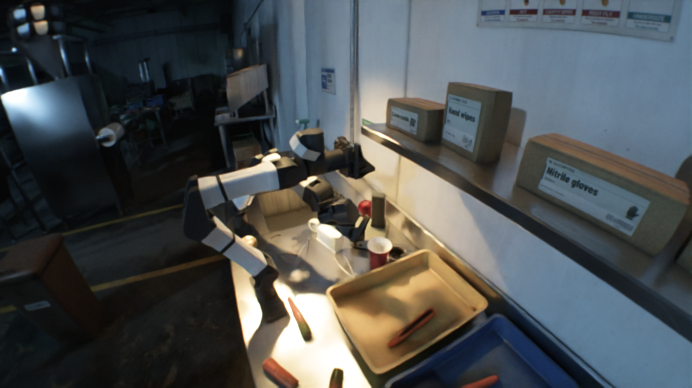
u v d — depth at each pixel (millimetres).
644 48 267
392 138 547
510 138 559
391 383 491
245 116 3004
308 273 865
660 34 238
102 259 1918
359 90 1152
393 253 943
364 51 1032
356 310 731
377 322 694
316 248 980
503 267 652
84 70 9053
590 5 316
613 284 204
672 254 205
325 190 748
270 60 2868
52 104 1698
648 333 320
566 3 351
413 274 859
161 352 1279
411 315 713
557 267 503
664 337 292
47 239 1073
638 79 291
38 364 964
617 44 303
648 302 170
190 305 1633
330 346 629
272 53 2697
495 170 410
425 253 885
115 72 10804
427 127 508
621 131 338
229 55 6438
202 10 11690
